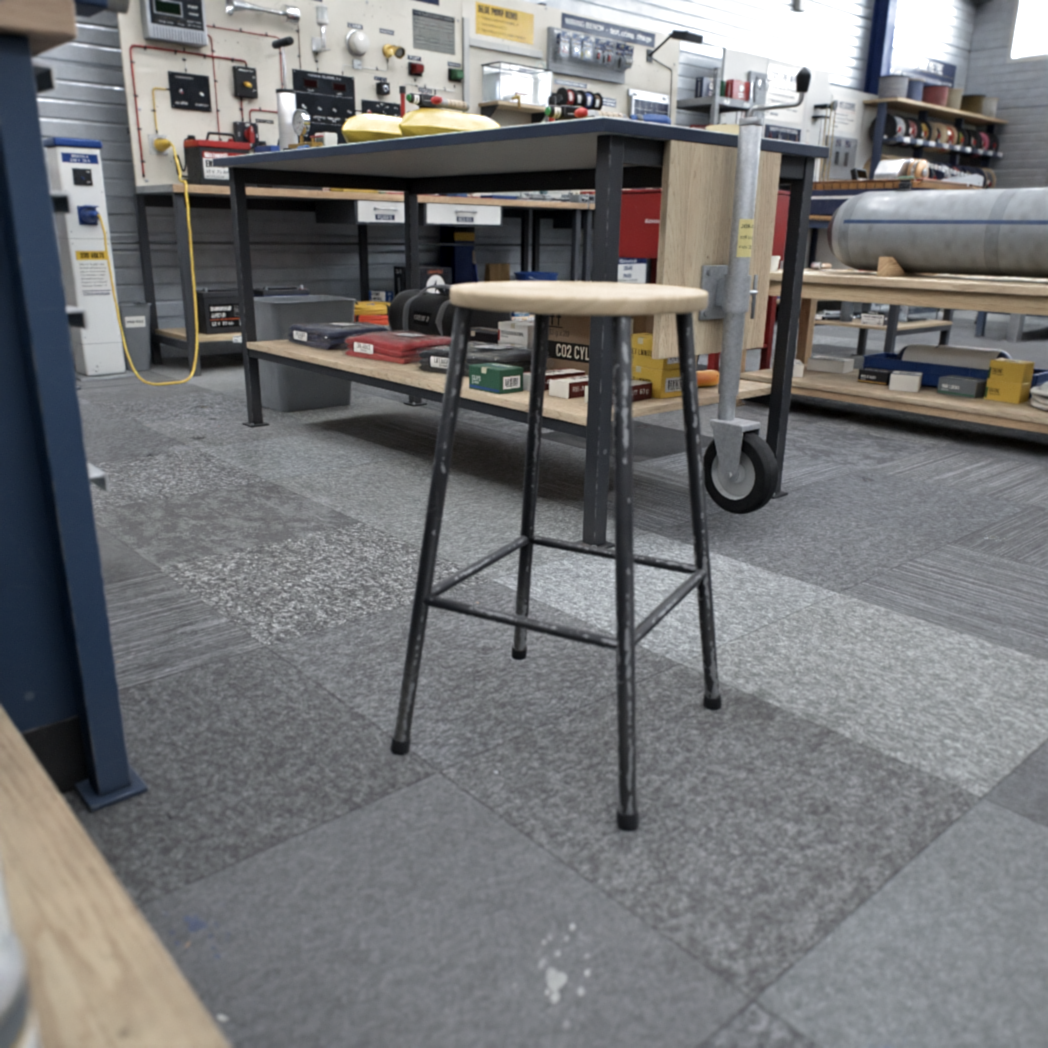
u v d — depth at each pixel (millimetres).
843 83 8444
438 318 3121
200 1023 536
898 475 2775
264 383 3596
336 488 2527
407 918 955
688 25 6948
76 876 655
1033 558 2072
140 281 4767
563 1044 810
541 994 863
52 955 584
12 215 923
